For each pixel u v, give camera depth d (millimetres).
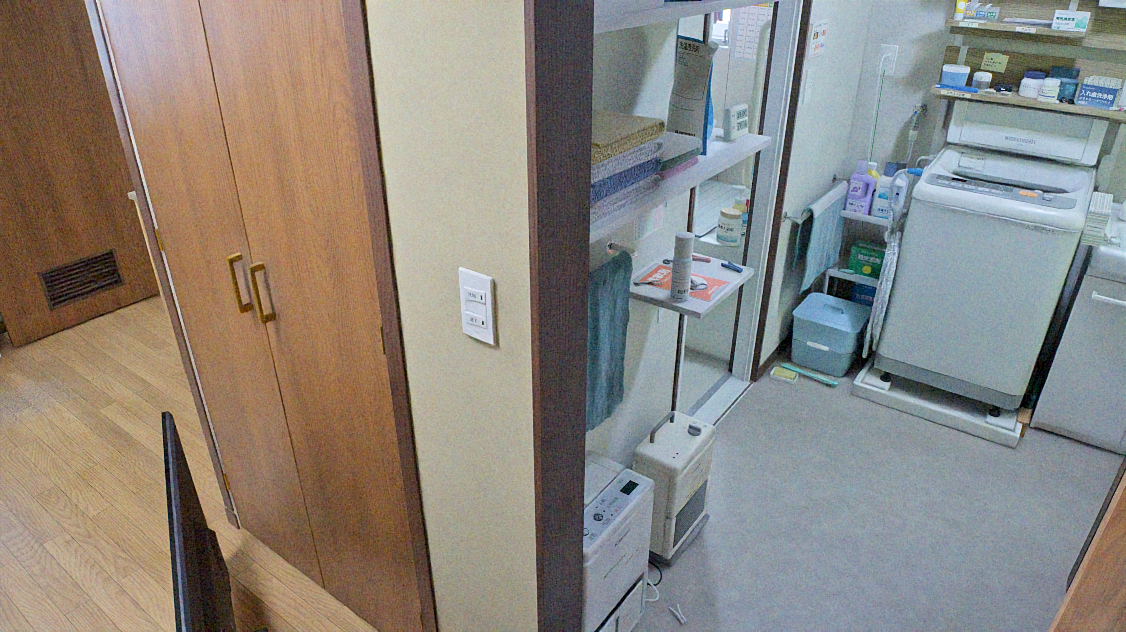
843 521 2347
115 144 3401
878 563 2189
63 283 3597
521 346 1169
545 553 1353
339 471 1732
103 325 3496
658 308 2073
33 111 3084
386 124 1158
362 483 1685
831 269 3274
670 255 1997
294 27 1205
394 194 1212
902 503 2419
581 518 1438
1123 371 2500
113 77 1648
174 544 1449
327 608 2044
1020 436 2729
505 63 971
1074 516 2353
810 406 2913
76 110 3222
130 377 3091
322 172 1313
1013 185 2837
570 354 1219
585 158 1090
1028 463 2593
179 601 1324
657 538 2157
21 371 3127
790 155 2614
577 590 1524
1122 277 2365
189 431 2761
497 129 1024
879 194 2987
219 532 2299
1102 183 2689
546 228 1059
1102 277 2434
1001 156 2802
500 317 1172
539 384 1169
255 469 2046
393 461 1559
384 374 1447
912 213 2664
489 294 1156
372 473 1637
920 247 2682
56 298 3396
